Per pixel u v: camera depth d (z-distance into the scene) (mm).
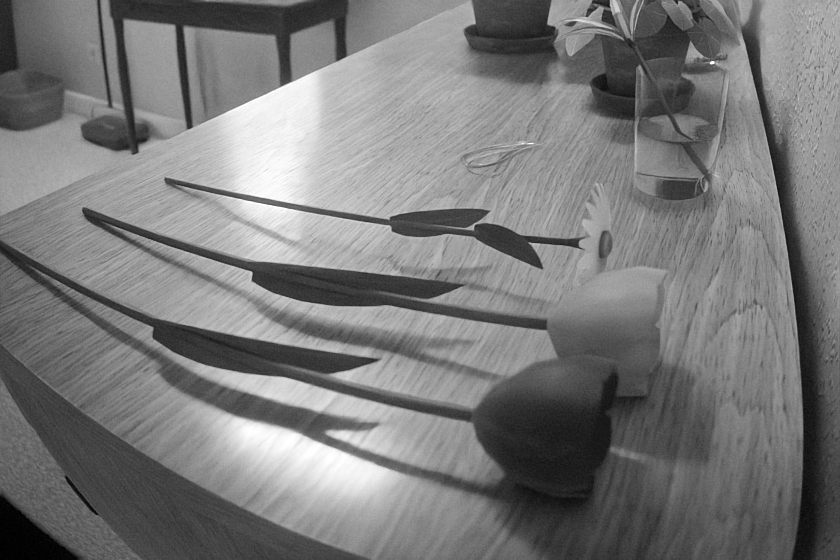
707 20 550
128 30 2454
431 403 197
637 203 408
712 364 240
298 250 349
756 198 400
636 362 209
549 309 296
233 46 2267
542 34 841
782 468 164
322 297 290
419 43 867
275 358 231
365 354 259
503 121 572
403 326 282
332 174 457
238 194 393
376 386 237
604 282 236
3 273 267
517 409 170
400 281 288
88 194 387
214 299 291
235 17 1743
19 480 564
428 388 237
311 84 678
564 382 174
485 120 575
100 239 331
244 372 229
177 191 411
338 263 338
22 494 517
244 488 166
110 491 252
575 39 562
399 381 241
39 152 2155
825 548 120
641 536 146
